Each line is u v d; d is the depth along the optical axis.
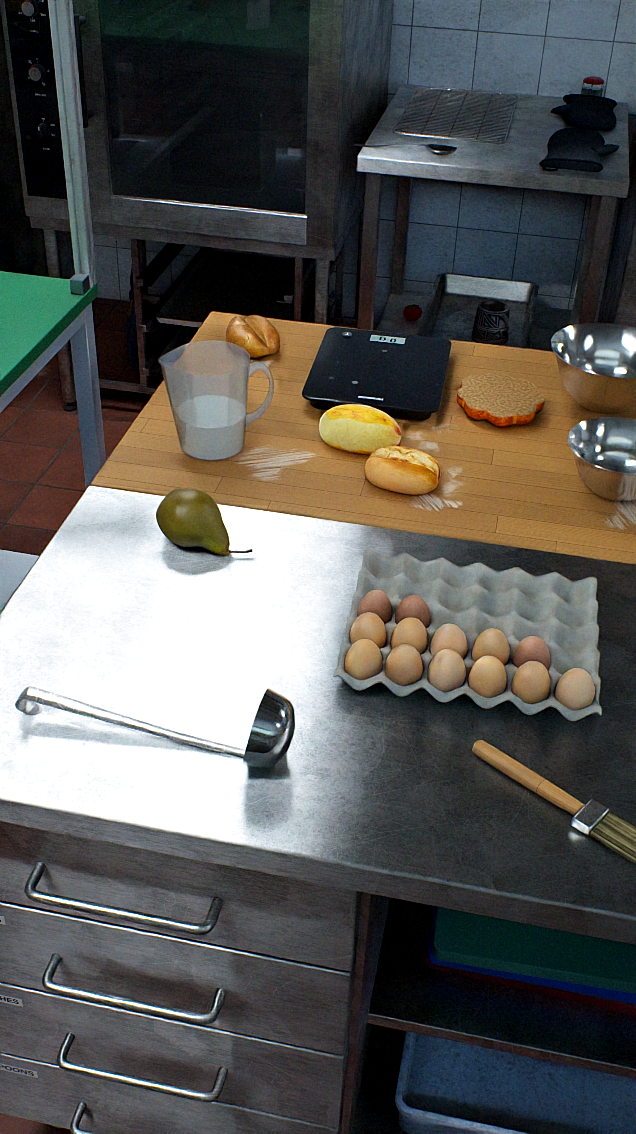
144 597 1.438
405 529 1.579
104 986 1.368
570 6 3.355
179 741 1.230
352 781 1.200
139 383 3.703
